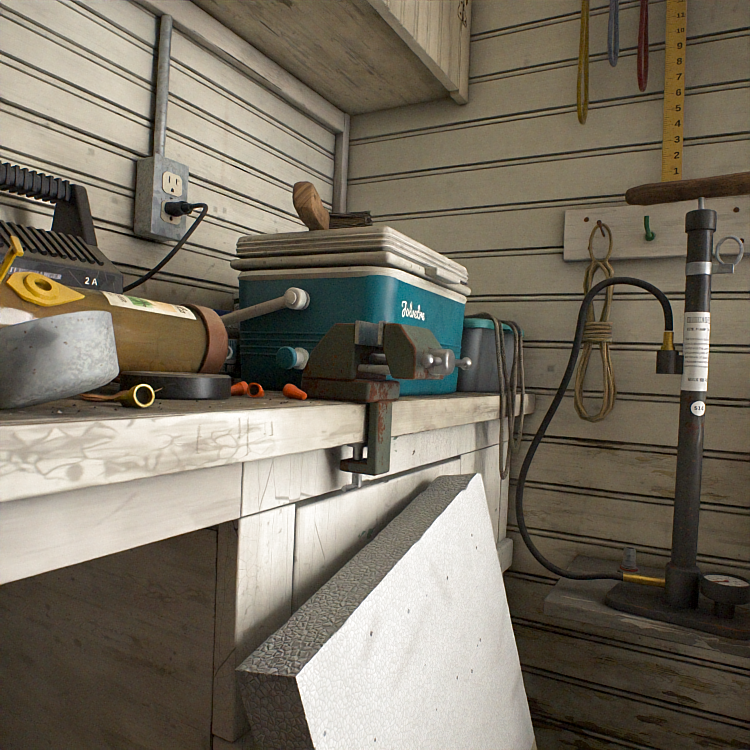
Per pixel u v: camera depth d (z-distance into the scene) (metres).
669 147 0.921
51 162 0.712
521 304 1.073
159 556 0.487
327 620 0.436
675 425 0.952
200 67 0.910
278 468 0.484
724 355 0.920
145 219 0.805
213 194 0.949
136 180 0.817
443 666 0.557
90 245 0.634
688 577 0.757
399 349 0.496
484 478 0.948
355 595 0.465
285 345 0.664
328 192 1.231
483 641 0.651
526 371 1.068
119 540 0.352
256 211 1.040
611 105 1.004
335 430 0.490
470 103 1.123
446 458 0.846
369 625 0.455
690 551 0.762
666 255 0.943
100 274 0.596
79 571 0.537
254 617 0.466
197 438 0.356
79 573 0.537
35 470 0.269
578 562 0.977
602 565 0.966
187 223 0.904
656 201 0.798
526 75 1.072
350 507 0.587
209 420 0.364
